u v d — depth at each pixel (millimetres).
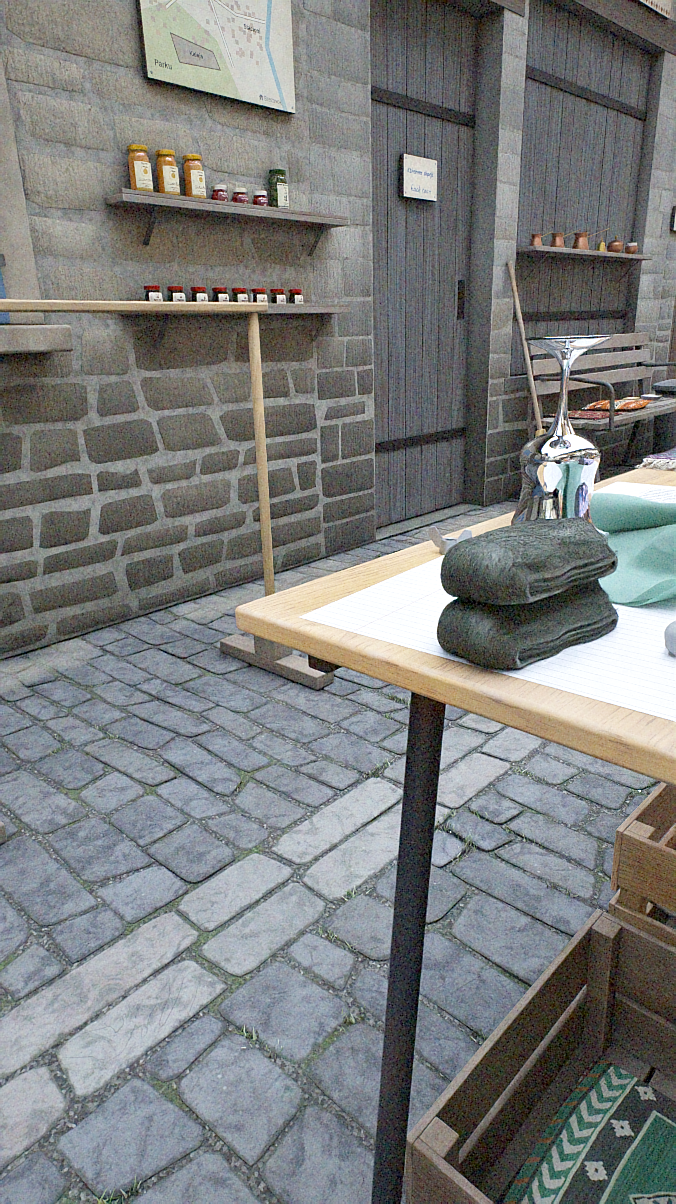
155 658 2326
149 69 2291
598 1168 864
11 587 2327
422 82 3344
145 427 2544
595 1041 1017
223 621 2610
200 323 2620
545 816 1535
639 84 4557
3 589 2311
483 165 3674
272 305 2703
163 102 2367
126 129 2301
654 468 970
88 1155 930
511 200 3760
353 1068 1022
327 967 1182
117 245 2350
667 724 357
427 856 562
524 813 1542
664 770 340
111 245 2336
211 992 1145
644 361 4938
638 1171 858
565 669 416
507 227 3783
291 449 3040
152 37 2279
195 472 2728
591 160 4353
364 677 2155
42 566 2385
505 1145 903
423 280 3615
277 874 1384
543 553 416
